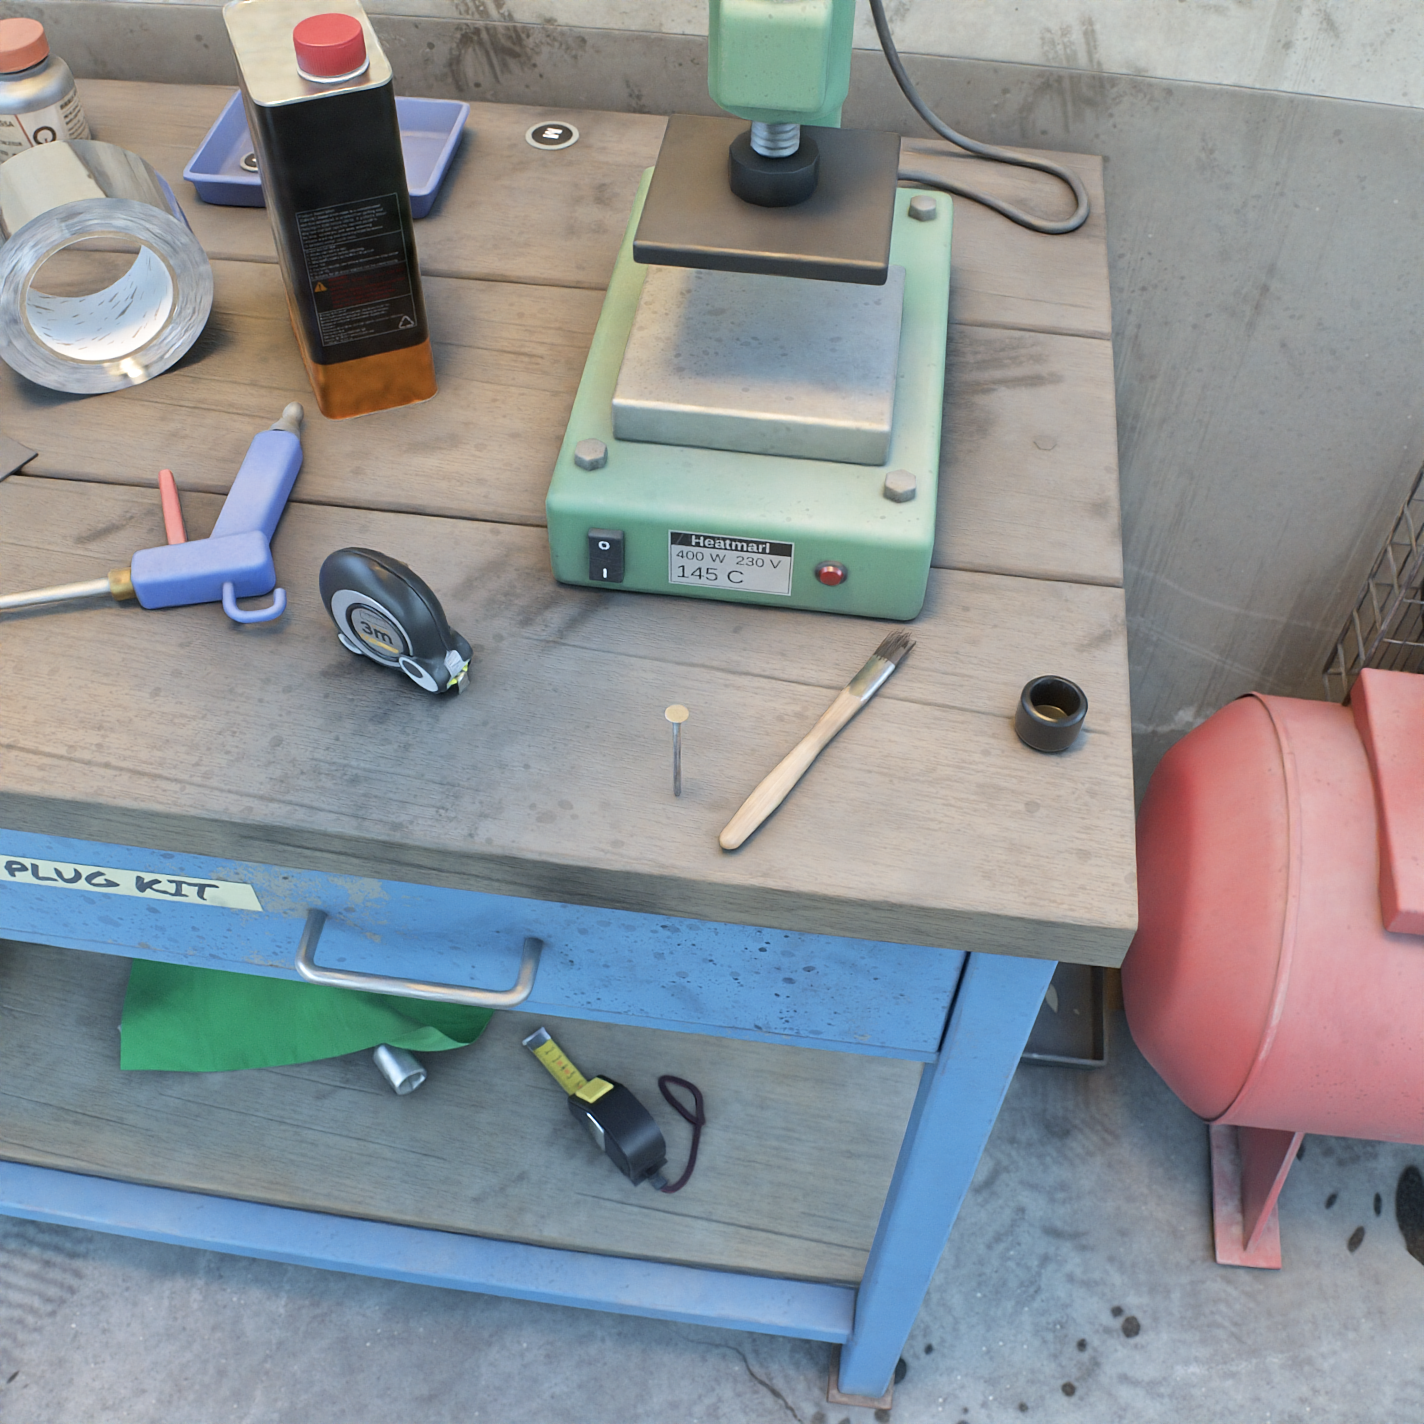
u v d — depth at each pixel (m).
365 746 0.708
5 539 0.788
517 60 1.045
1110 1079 1.525
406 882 0.706
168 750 0.706
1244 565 1.318
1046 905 0.660
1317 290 1.098
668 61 1.032
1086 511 0.809
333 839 0.686
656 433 0.741
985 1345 1.363
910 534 0.714
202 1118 1.299
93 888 0.798
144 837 0.708
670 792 0.695
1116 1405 1.330
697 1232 1.245
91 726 0.714
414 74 1.063
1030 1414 1.325
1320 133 1.004
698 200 0.691
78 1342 1.351
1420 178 1.017
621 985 0.800
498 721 0.718
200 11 1.044
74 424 0.844
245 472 0.790
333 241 0.761
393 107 0.723
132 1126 1.293
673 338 0.759
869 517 0.719
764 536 0.722
